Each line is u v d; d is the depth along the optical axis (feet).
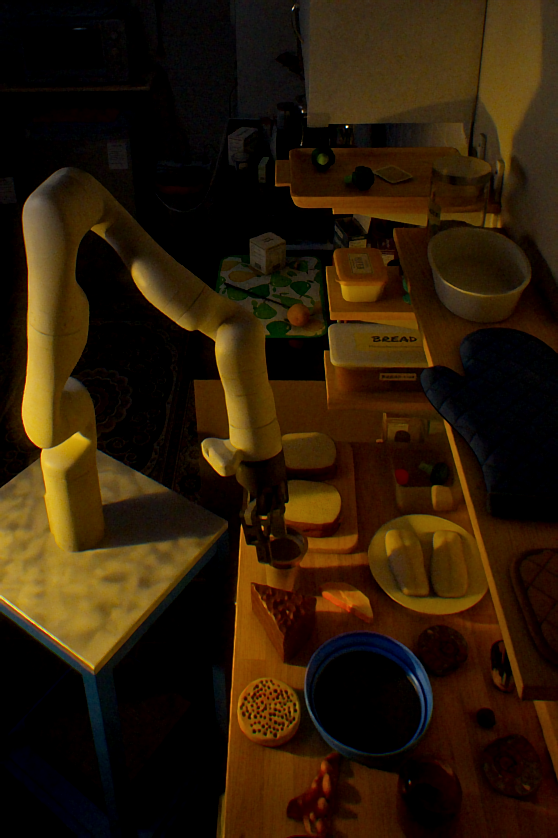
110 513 4.914
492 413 2.908
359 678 3.812
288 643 3.859
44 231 3.488
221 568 4.908
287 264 7.313
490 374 3.109
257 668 3.890
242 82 10.874
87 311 3.912
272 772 3.460
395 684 3.783
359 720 3.633
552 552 2.396
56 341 3.857
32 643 7.165
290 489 4.733
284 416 6.140
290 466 4.906
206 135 13.385
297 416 6.134
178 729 5.501
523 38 4.006
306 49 5.518
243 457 3.727
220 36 12.639
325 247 7.610
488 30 4.685
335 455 4.977
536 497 2.553
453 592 4.160
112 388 10.387
